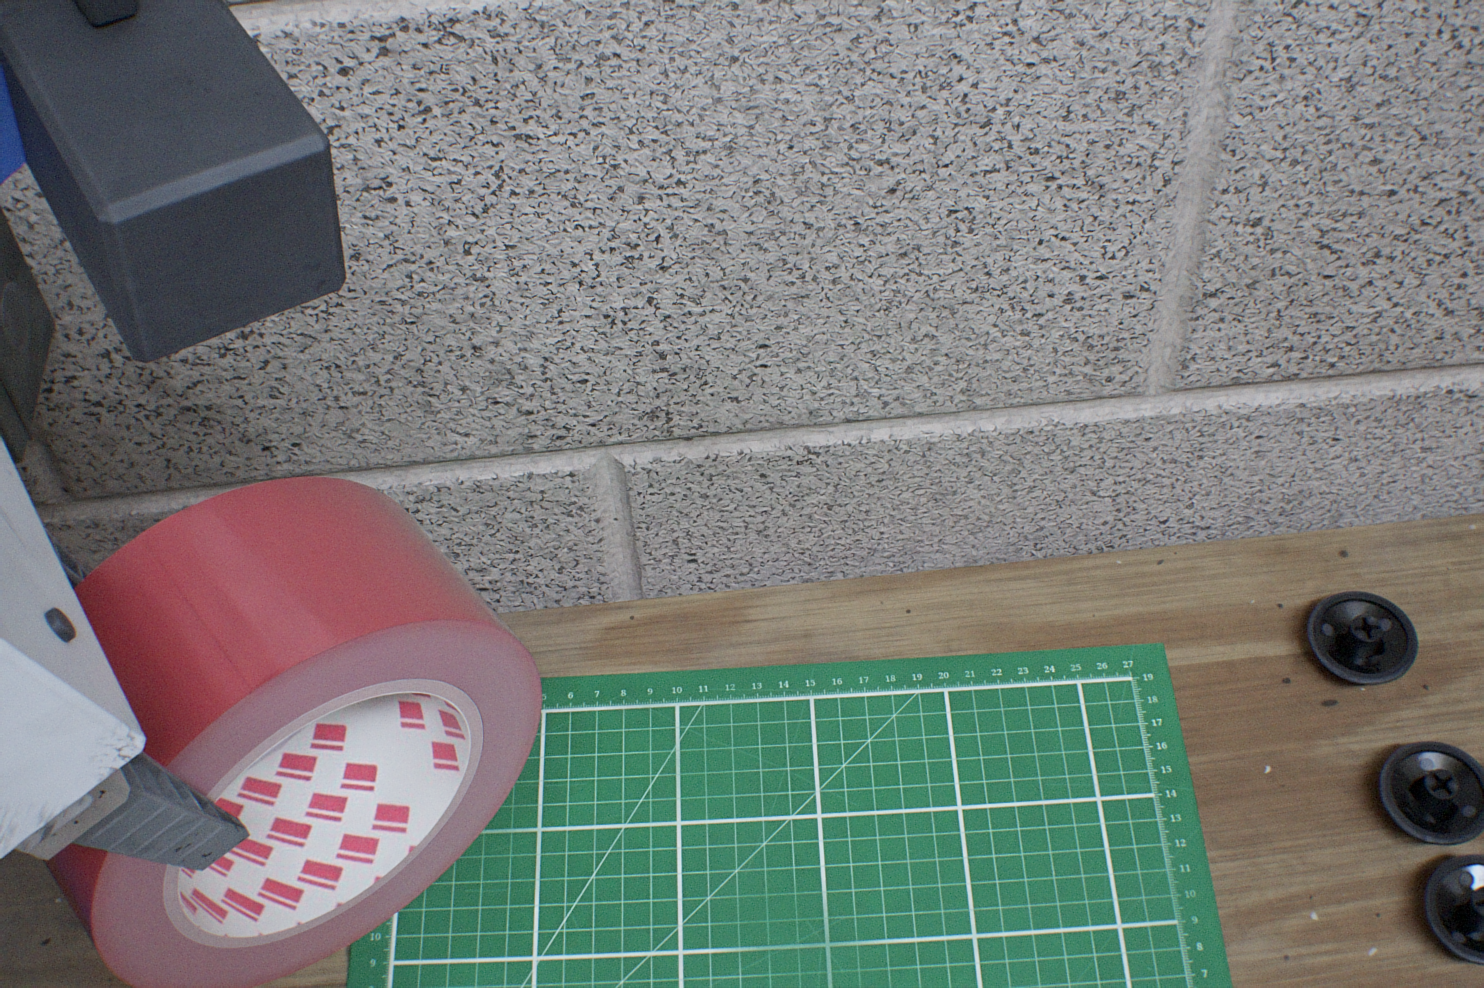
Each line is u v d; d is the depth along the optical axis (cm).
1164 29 50.0
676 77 50.0
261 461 61.4
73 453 60.1
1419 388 64.0
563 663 66.3
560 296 56.5
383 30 47.8
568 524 65.8
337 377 58.5
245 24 47.3
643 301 57.0
